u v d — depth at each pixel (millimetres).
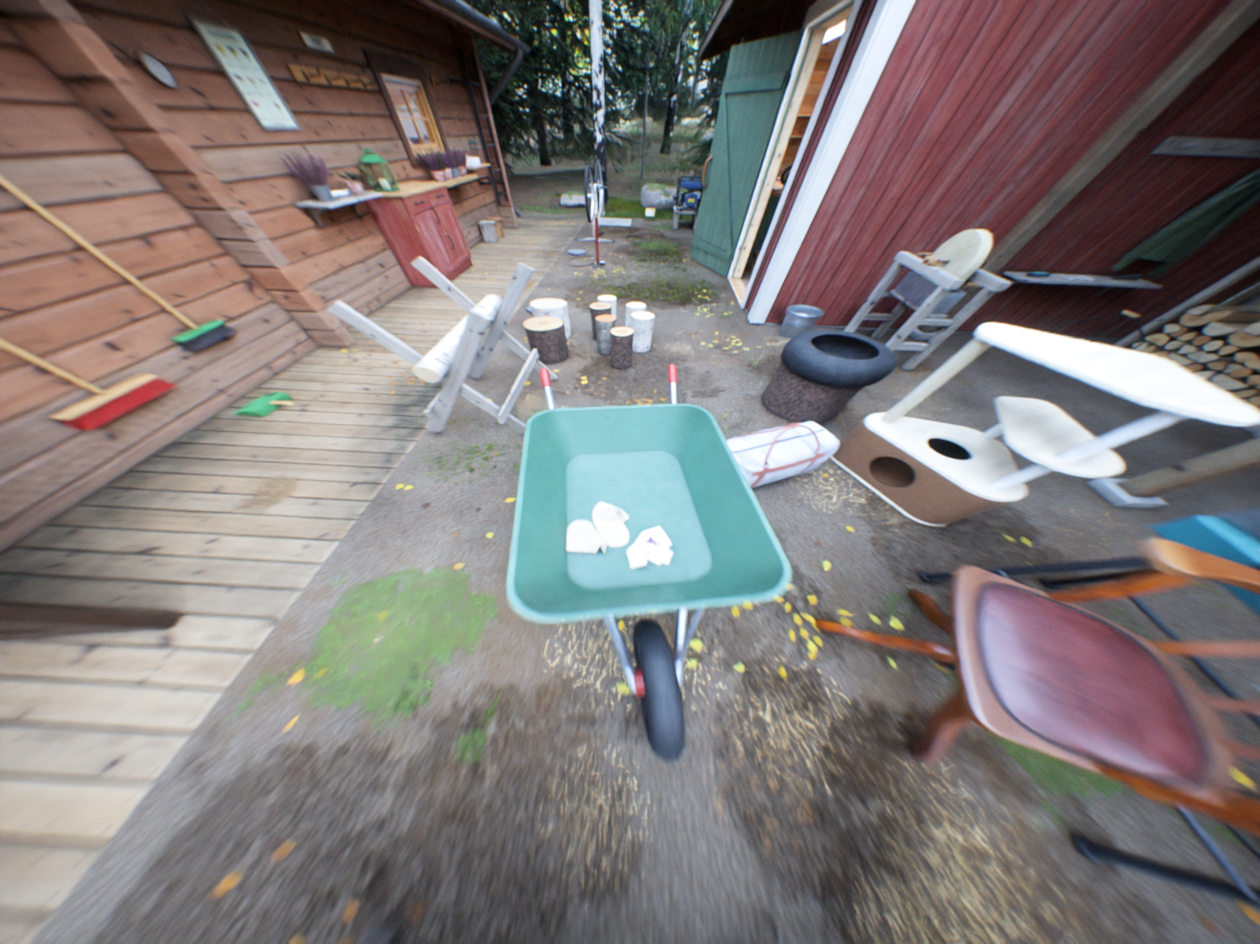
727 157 3291
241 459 1673
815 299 2774
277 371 2225
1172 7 1479
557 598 802
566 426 1217
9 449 1289
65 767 880
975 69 1660
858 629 1089
